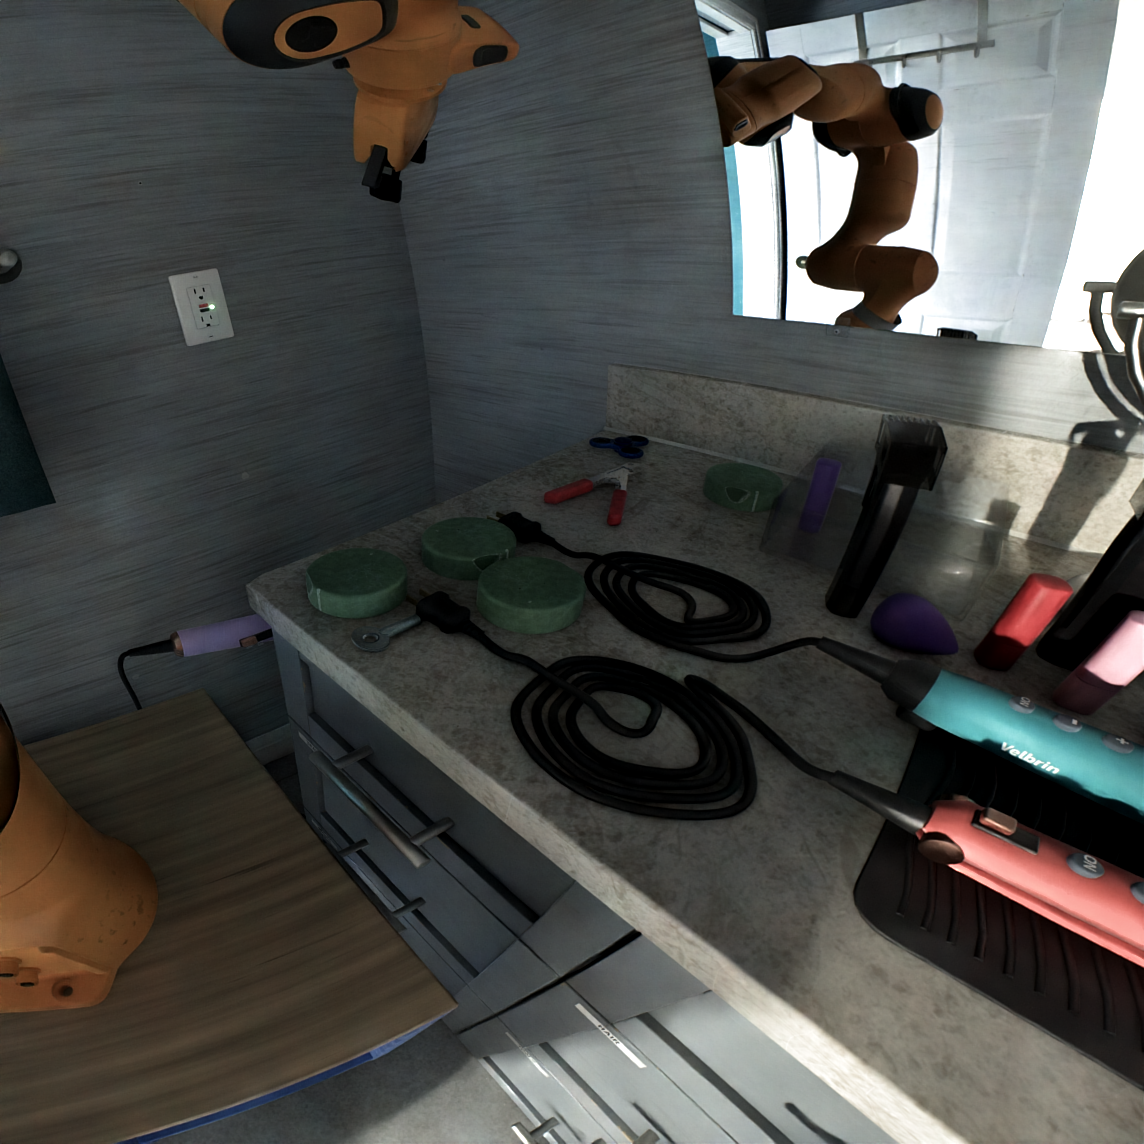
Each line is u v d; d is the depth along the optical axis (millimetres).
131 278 698
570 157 500
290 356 815
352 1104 408
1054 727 91
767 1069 96
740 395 435
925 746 137
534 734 256
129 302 708
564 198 539
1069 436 173
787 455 404
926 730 141
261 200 714
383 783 405
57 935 231
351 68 331
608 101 416
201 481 837
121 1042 206
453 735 273
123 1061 193
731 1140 98
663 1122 144
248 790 394
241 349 785
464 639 347
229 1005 223
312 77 664
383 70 312
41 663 855
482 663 321
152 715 501
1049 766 87
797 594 270
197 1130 405
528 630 332
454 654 336
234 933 274
